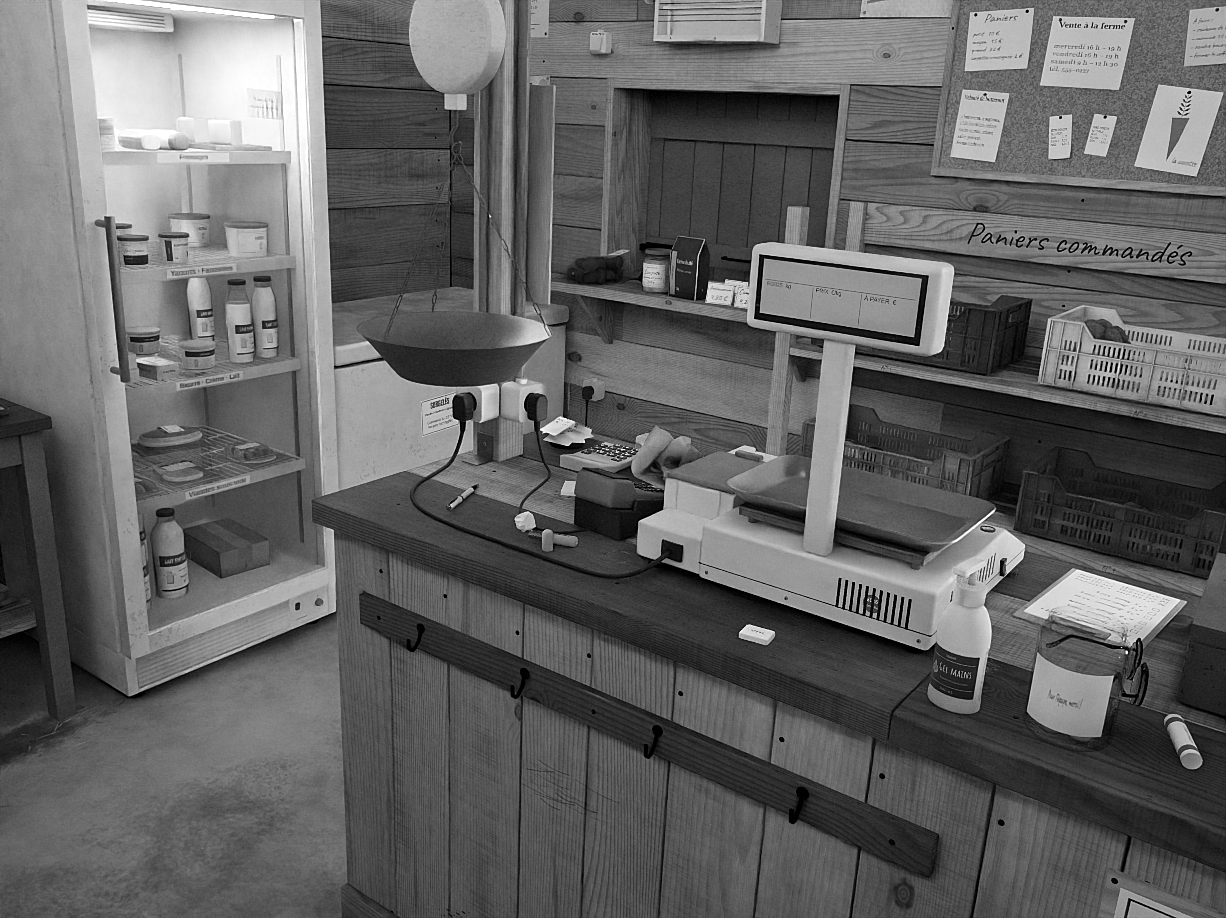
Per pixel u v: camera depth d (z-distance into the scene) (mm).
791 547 1438
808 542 1414
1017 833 1206
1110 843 1145
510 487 1914
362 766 1941
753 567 1472
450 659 1702
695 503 1611
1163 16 2662
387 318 1818
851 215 3224
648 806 1538
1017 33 2866
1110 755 1174
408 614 1743
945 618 1230
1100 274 2898
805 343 3075
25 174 2530
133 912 2127
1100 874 1159
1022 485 2756
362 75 3780
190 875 2234
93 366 2541
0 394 2865
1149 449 2921
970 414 3194
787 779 1360
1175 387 2499
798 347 3010
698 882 1513
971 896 1259
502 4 1798
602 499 1675
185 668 2945
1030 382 2725
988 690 1298
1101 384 2597
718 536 1495
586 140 3796
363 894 2025
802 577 1428
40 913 2113
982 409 3171
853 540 1416
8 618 2703
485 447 2052
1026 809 1193
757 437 3650
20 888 2176
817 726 1334
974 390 3171
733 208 3779
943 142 3047
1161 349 2493
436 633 1708
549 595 1528
